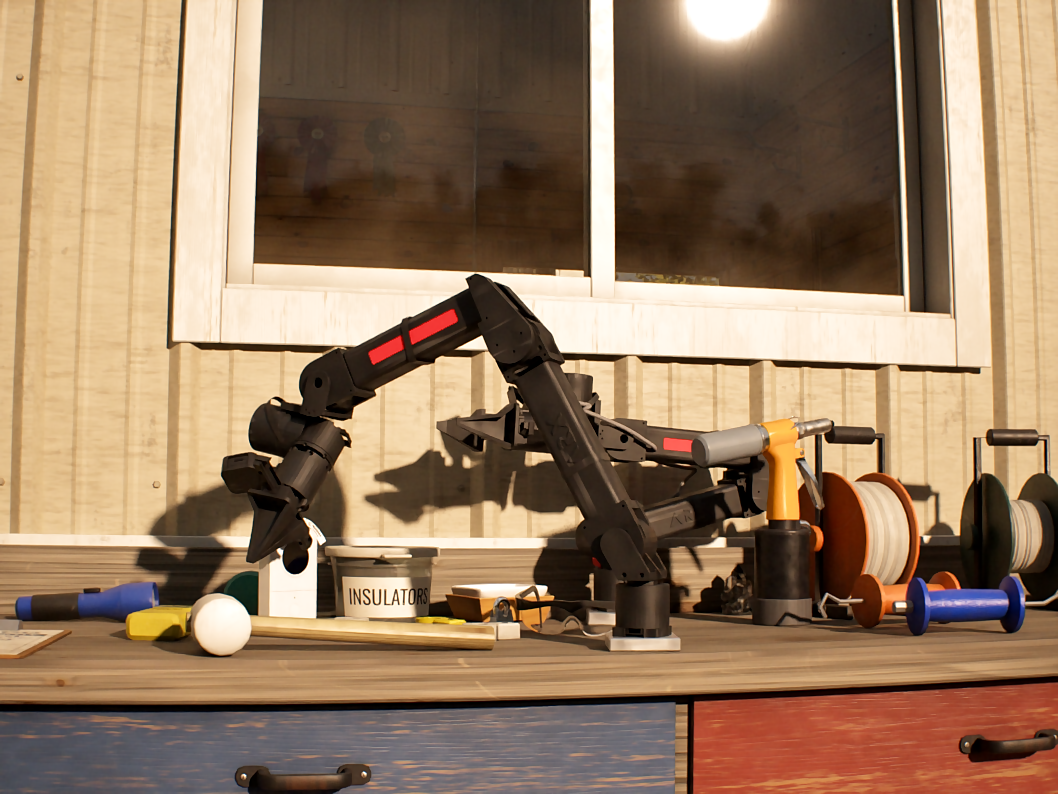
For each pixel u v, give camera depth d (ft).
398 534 6.873
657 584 5.044
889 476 6.727
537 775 4.866
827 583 6.641
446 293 6.952
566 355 7.134
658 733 4.977
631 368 7.142
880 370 7.506
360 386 5.496
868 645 5.143
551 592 6.828
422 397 6.950
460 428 6.449
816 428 6.338
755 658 4.963
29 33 6.633
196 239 6.675
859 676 5.050
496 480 6.970
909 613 5.575
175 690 4.501
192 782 4.597
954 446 7.603
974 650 5.167
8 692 4.378
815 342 7.368
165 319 6.691
